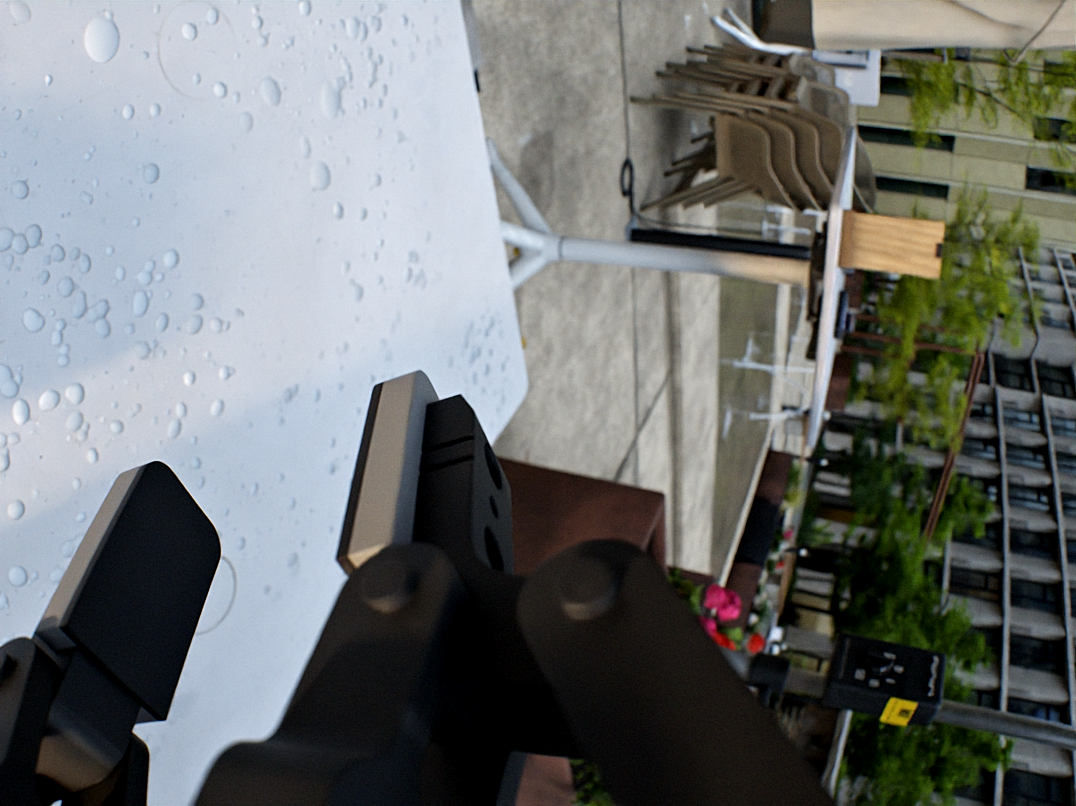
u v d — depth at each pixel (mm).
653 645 52
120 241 412
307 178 550
